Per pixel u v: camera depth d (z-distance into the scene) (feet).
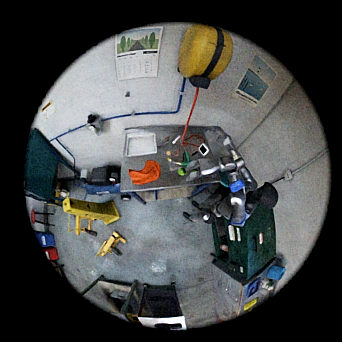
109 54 0.553
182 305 2.432
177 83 1.608
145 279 3.140
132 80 1.326
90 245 3.241
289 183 1.943
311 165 1.033
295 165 1.669
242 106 2.197
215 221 4.231
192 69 0.733
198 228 4.698
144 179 2.232
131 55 0.762
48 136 1.260
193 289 3.119
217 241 3.921
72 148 2.376
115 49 0.497
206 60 0.554
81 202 2.156
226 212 1.968
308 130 0.892
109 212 3.706
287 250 1.377
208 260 4.014
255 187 1.765
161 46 0.725
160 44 0.668
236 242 2.440
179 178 2.405
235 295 1.421
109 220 3.934
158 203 4.917
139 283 2.947
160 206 4.875
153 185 2.243
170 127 2.827
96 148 2.907
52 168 1.760
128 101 1.790
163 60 1.043
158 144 2.700
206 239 4.504
